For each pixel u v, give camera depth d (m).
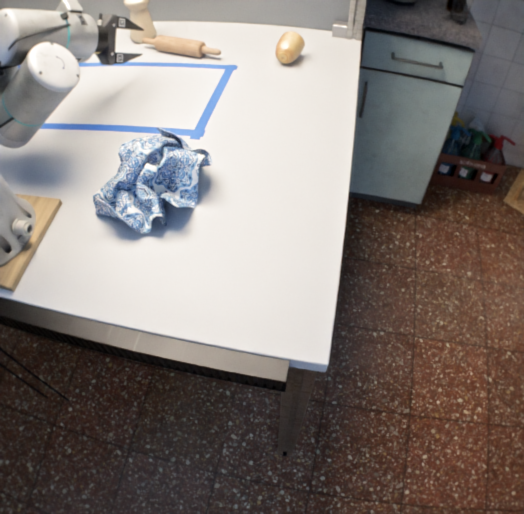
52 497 1.177
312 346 0.550
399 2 1.159
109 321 0.566
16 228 0.594
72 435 1.302
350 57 0.962
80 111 0.845
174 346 0.551
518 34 1.481
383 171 1.649
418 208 1.874
